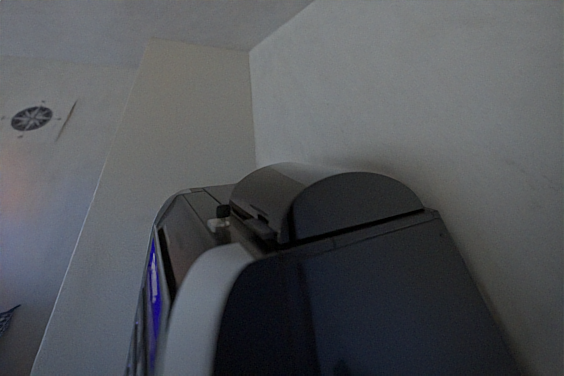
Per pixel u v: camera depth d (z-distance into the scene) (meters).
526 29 0.356
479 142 0.372
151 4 0.942
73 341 0.549
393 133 0.503
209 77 1.232
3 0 0.904
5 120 1.275
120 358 0.561
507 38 0.373
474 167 0.370
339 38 0.737
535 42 0.343
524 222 0.311
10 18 1.041
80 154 1.325
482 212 0.349
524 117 0.335
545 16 0.341
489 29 0.397
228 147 1.022
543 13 0.343
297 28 0.996
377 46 0.597
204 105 1.109
